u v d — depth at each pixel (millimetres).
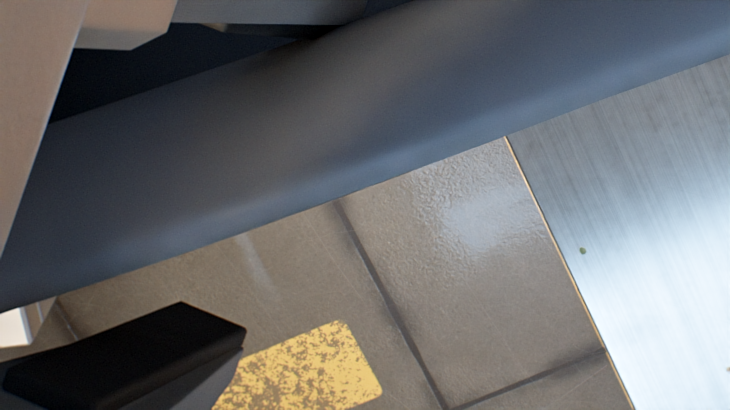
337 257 1387
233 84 118
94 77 248
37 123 51
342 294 1401
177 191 108
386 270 1395
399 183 1364
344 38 120
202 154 110
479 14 115
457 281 1405
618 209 503
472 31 113
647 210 504
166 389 118
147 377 113
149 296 1388
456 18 116
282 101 113
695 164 499
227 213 105
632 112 491
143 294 1387
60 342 1399
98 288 1382
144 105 121
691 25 107
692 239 509
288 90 114
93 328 1396
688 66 106
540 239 1394
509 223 1386
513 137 491
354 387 1438
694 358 526
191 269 1381
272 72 118
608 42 107
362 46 117
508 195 1376
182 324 130
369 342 1422
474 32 113
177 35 249
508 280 1408
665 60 106
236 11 91
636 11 109
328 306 1405
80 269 105
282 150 108
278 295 1397
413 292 1406
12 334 559
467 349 1432
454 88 108
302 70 116
